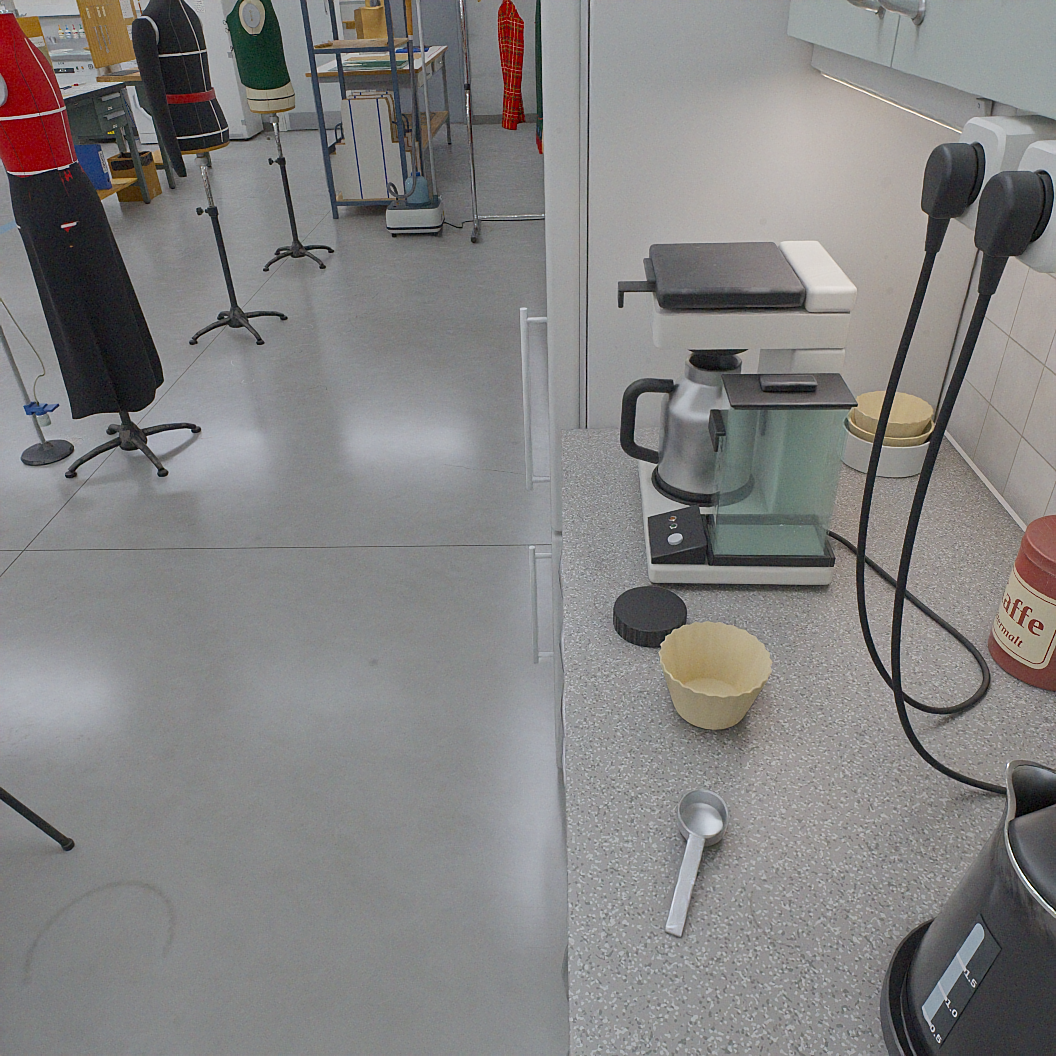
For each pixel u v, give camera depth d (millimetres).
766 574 1020
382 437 3391
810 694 888
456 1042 1475
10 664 2337
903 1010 601
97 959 1623
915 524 612
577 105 1166
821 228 1243
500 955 1601
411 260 5430
